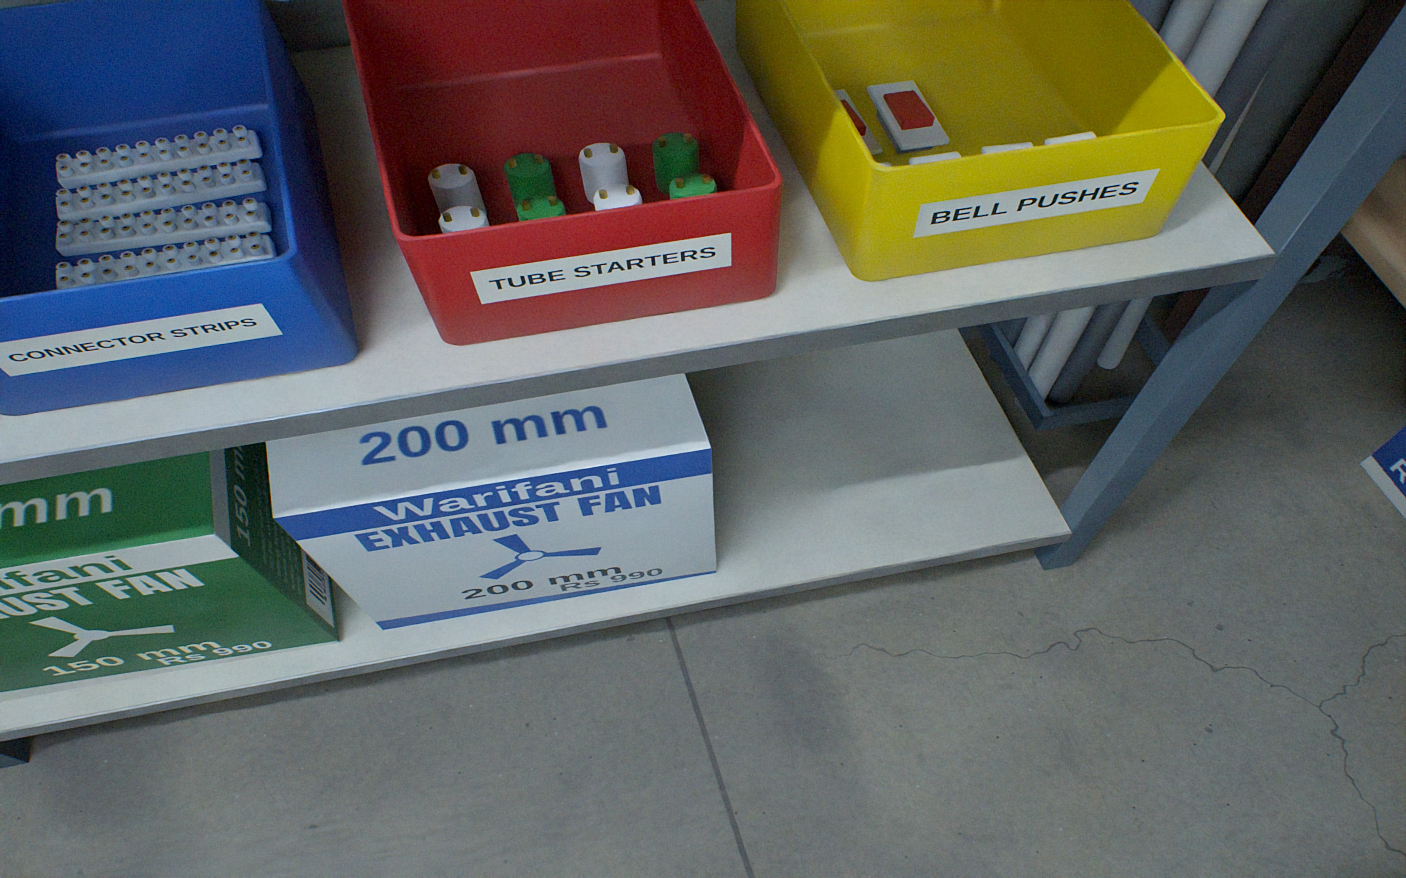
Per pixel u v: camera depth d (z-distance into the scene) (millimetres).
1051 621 985
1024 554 1021
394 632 876
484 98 636
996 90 640
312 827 889
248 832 887
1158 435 769
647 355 539
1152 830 887
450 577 804
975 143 616
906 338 1036
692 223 490
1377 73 478
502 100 635
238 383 530
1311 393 1120
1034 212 535
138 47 580
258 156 606
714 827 888
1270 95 894
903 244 537
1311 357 1145
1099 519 911
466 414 708
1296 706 942
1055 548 970
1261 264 577
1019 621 985
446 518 713
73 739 928
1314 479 1065
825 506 938
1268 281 599
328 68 655
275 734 930
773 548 916
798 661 965
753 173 520
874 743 925
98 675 834
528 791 904
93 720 848
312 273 477
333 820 892
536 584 849
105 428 516
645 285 525
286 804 899
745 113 505
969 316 564
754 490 946
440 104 633
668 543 825
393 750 923
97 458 518
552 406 711
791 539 921
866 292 561
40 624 730
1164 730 931
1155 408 738
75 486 679
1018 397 1065
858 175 507
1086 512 889
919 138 588
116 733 931
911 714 939
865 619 986
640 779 909
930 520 930
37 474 520
